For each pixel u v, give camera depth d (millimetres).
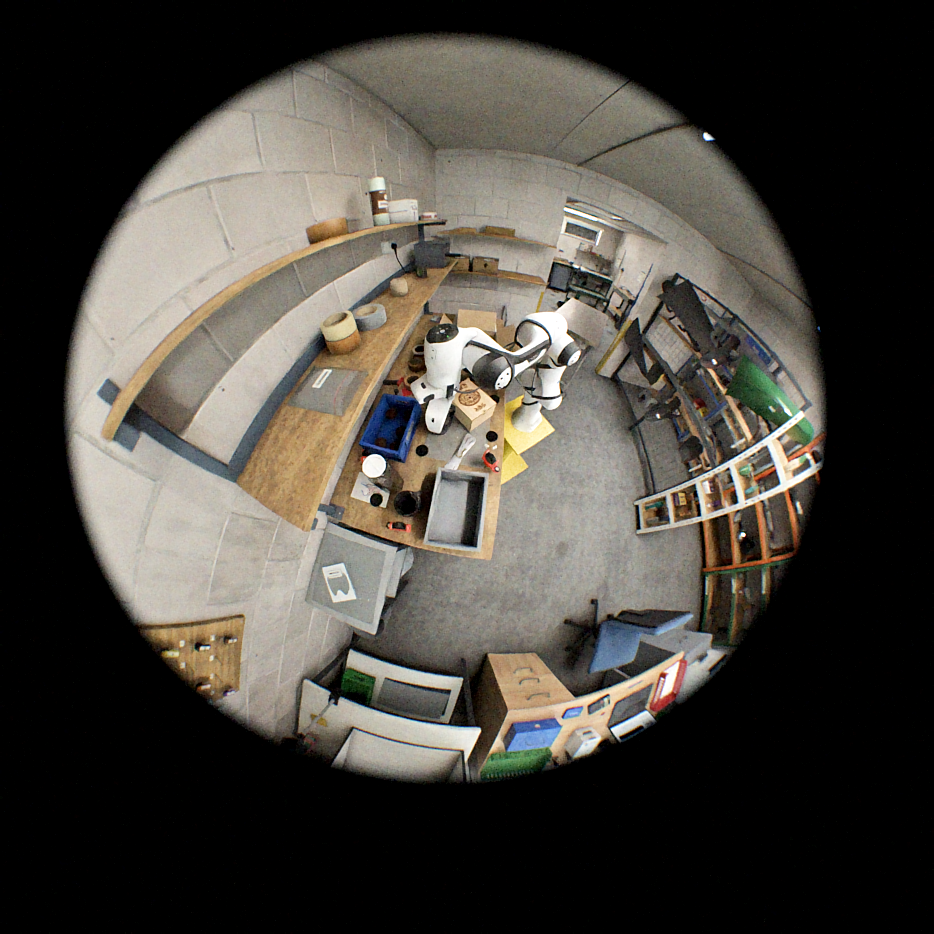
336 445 347
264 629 226
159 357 64
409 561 1110
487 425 974
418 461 868
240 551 276
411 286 835
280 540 441
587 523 1340
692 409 946
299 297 443
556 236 1278
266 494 274
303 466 317
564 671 490
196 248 106
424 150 669
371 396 1063
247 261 237
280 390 402
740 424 431
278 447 339
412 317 631
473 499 758
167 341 69
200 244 110
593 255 3817
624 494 1441
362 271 704
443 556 1282
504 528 1403
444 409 513
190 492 179
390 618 941
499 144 617
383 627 795
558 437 1898
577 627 761
